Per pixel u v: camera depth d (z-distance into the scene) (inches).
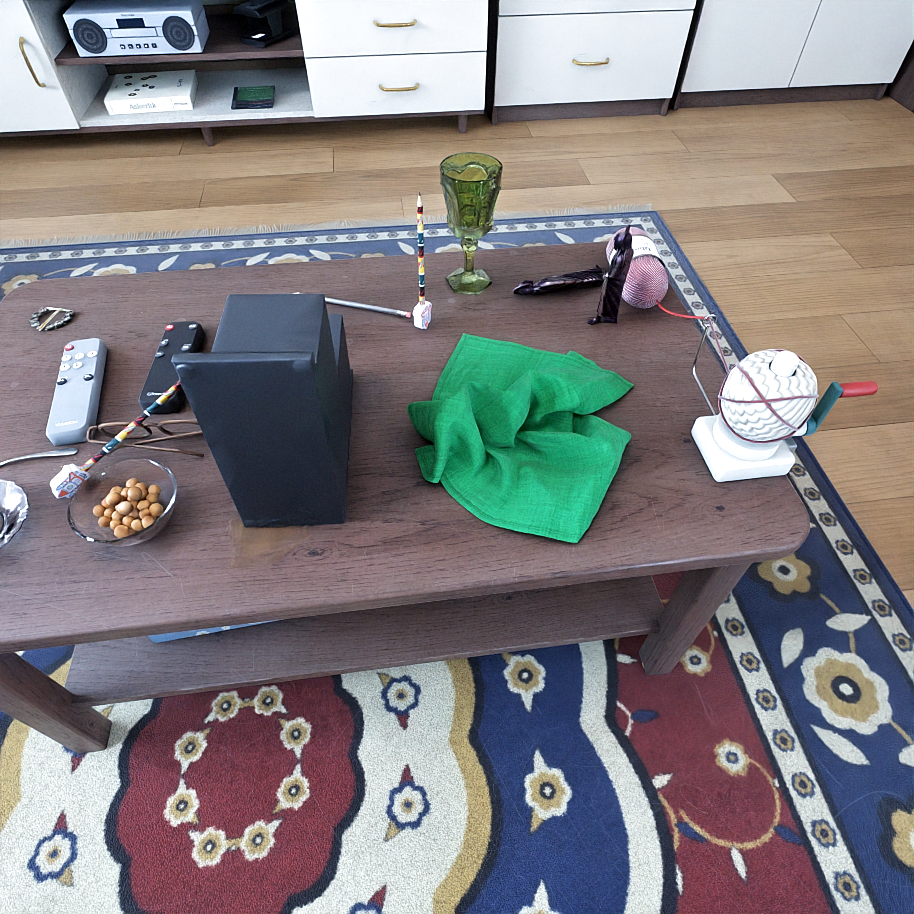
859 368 58.54
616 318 34.19
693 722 37.58
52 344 32.90
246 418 20.50
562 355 32.30
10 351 32.51
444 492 26.81
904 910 31.71
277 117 84.66
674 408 30.21
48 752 36.23
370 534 25.40
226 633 35.84
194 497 26.53
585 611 36.91
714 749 36.60
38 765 35.78
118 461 27.78
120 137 89.27
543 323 34.39
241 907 31.57
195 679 34.12
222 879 32.33
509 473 26.70
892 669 39.80
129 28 75.06
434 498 26.60
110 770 35.63
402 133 90.90
